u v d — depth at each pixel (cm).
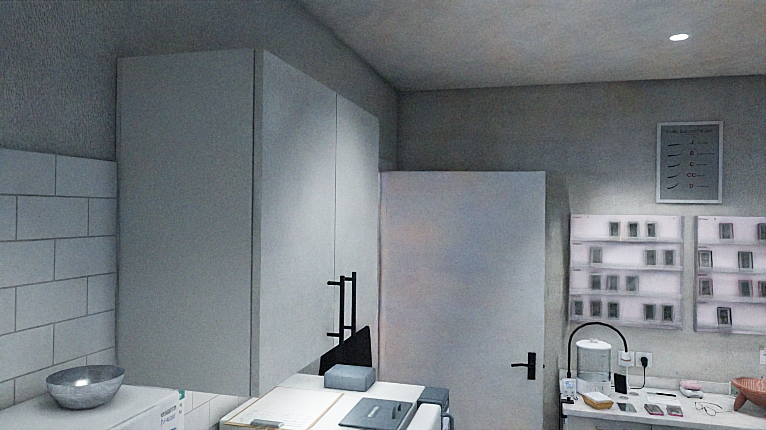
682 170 298.7
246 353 103.5
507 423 306.7
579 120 313.8
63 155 98.6
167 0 127.3
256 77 103.3
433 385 312.3
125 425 81.8
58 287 97.9
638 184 305.3
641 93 305.1
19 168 90.2
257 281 103.1
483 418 308.5
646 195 304.2
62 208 98.6
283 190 111.9
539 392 304.4
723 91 294.1
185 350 107.1
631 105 306.4
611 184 309.1
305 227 122.9
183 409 133.2
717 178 294.1
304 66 203.1
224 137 104.9
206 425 143.1
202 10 140.6
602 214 310.3
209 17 143.7
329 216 137.3
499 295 307.4
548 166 318.3
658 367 302.3
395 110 336.2
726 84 293.8
